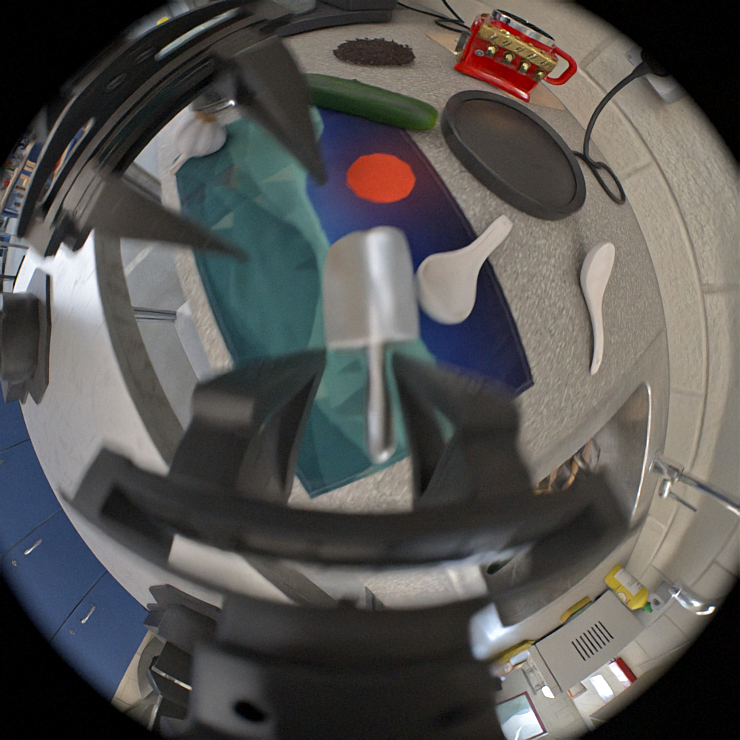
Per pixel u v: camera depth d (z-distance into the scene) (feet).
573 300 0.627
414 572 0.184
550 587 1.045
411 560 0.176
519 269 0.603
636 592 0.579
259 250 0.551
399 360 0.375
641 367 0.685
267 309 0.573
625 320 0.657
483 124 0.479
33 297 0.314
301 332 0.586
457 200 0.567
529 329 0.628
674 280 0.533
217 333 0.573
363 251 0.491
